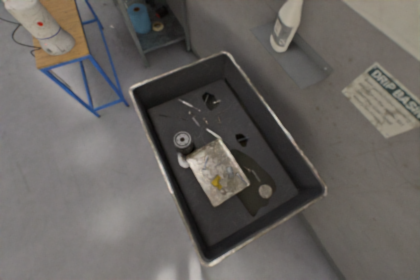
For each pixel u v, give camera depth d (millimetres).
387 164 654
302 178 890
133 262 1377
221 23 1284
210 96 1213
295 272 1354
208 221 927
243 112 1168
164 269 1360
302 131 999
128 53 2180
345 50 613
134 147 1726
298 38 754
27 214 1505
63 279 1340
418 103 503
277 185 995
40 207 1525
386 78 542
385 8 482
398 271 824
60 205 1530
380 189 722
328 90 738
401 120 555
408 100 519
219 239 896
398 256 788
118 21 2397
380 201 746
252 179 1007
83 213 1506
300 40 749
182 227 1468
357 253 1027
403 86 516
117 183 1599
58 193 1567
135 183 1599
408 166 596
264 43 775
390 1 468
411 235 693
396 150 607
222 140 1095
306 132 972
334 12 593
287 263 1375
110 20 2404
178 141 949
